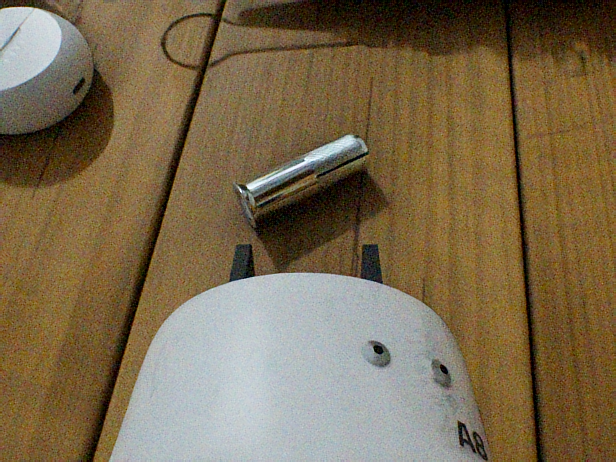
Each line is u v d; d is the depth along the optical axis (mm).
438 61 223
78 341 172
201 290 178
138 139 210
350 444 78
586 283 175
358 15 238
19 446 157
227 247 185
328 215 190
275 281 109
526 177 195
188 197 196
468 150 201
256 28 237
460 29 232
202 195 196
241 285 110
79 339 172
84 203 197
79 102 213
